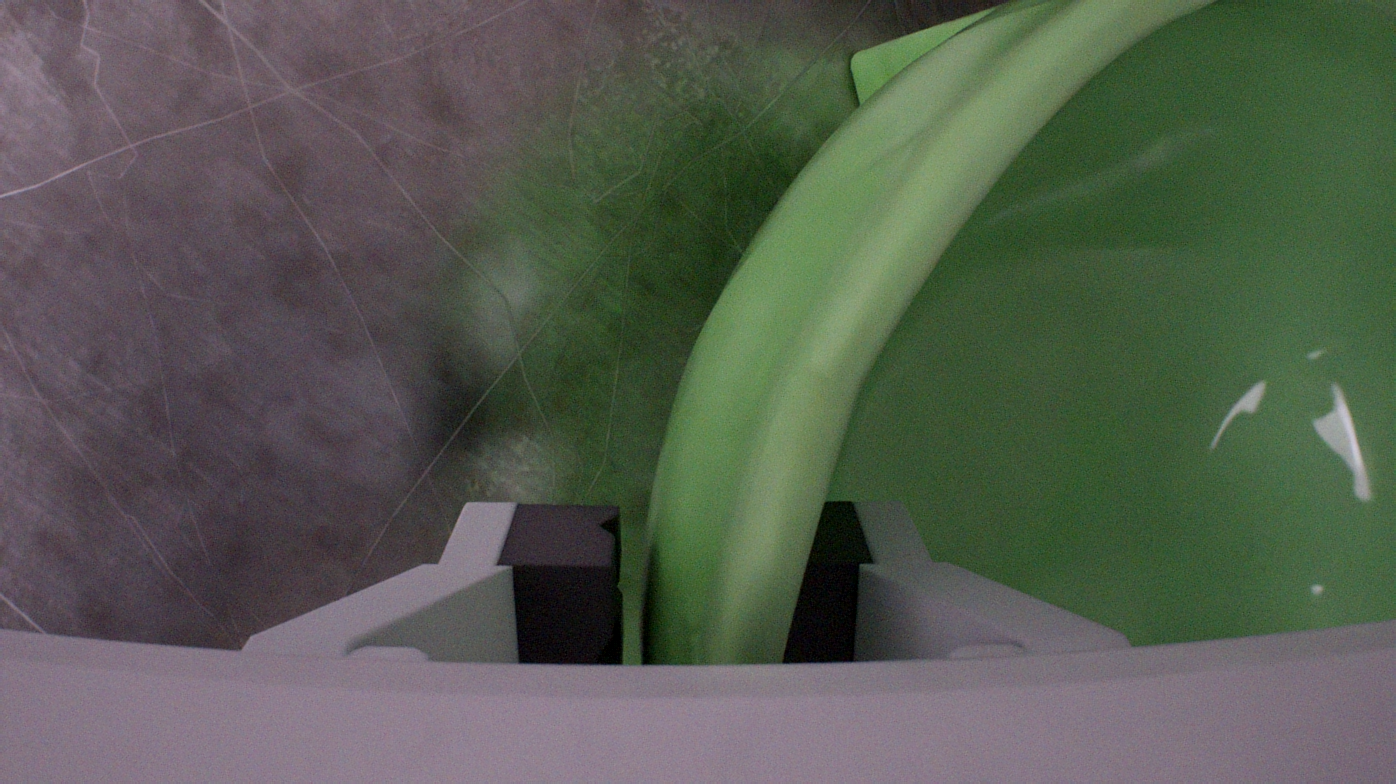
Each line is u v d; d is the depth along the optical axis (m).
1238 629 0.172
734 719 0.057
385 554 0.148
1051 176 0.152
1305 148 0.143
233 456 0.139
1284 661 0.060
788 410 0.084
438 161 0.140
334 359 0.141
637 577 0.160
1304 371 0.166
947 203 0.082
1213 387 0.173
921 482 0.164
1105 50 0.084
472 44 0.139
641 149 0.149
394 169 0.139
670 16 0.146
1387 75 0.120
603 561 0.098
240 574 0.141
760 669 0.064
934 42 0.127
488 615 0.094
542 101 0.143
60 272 0.127
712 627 0.087
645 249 0.151
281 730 0.055
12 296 0.125
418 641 0.087
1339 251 0.153
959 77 0.093
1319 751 0.051
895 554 0.098
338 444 0.143
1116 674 0.060
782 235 0.100
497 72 0.141
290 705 0.057
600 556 0.099
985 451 0.166
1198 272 0.165
